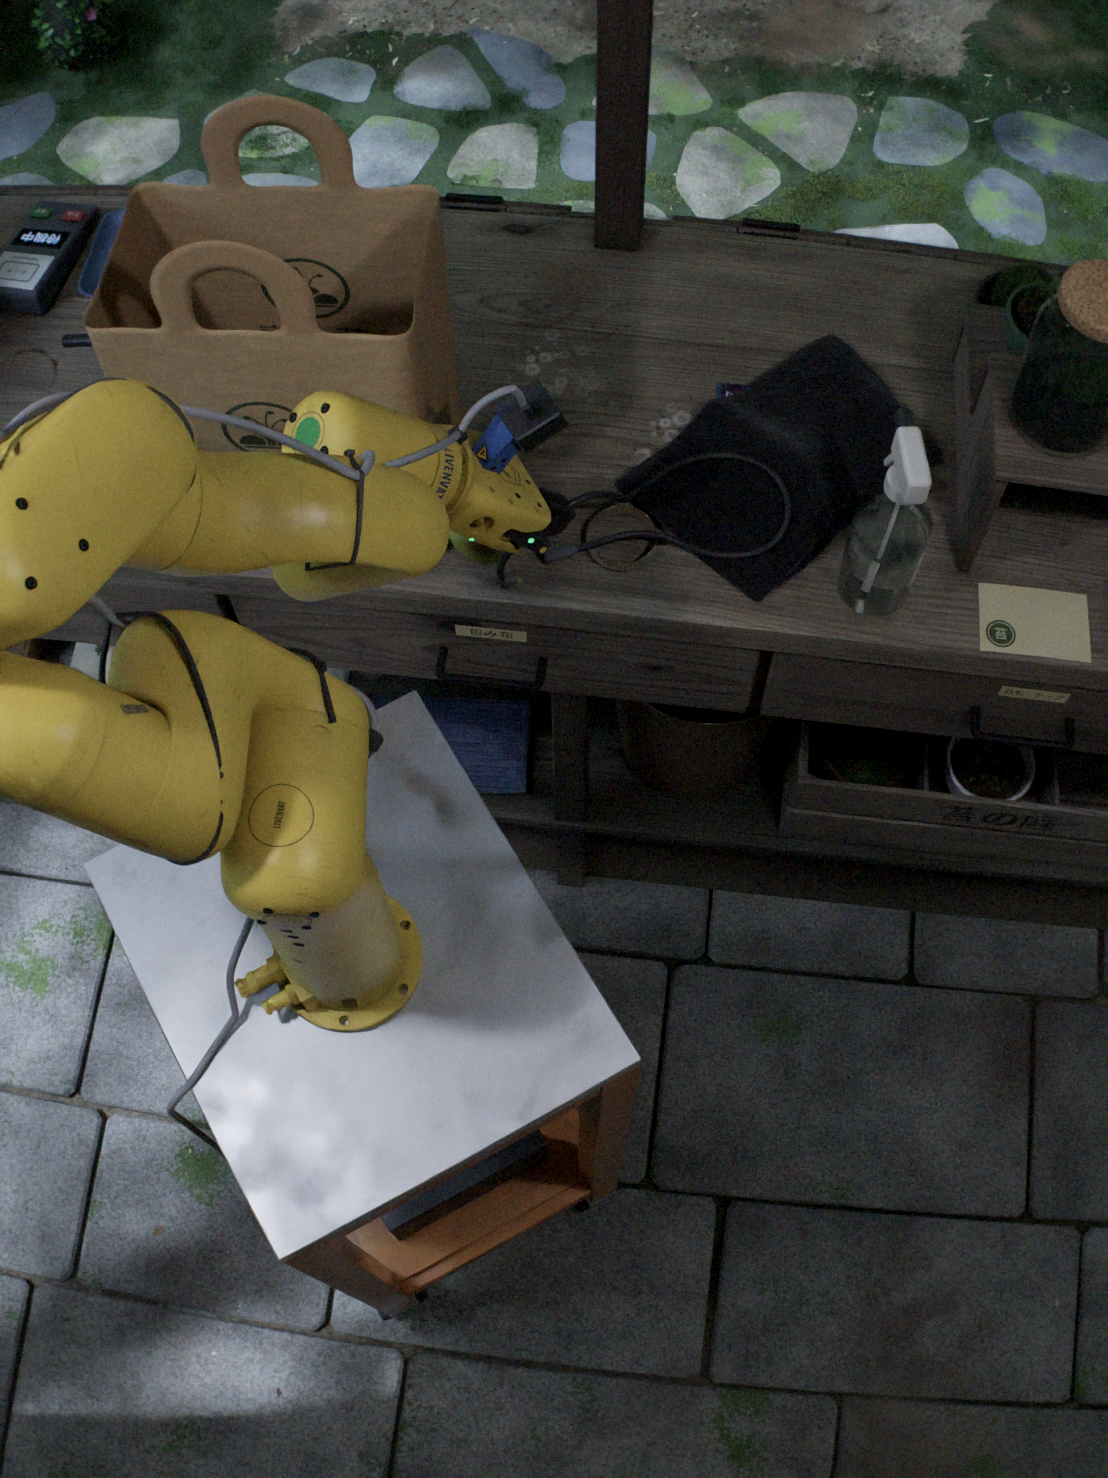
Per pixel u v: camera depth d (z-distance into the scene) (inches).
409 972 47.48
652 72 114.02
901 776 72.47
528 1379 72.76
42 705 31.23
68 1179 77.24
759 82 113.45
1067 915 81.26
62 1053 80.32
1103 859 72.66
